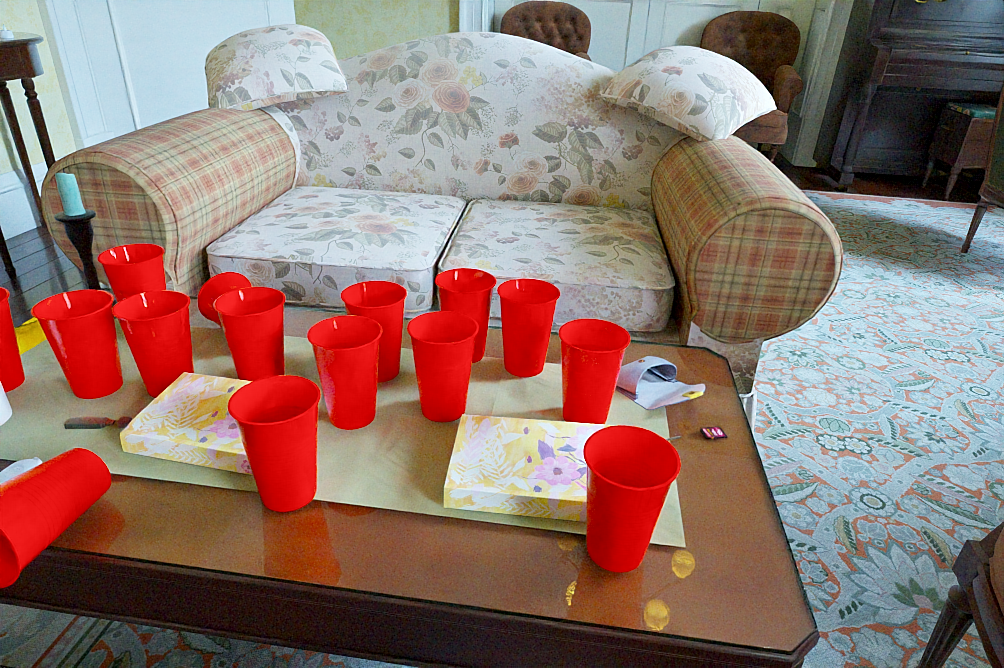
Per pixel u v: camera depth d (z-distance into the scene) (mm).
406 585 659
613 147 1873
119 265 990
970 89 3438
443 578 669
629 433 676
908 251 2916
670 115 1688
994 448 1631
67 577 714
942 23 3530
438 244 1560
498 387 979
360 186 1960
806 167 4333
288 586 654
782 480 1489
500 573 677
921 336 2169
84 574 707
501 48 1856
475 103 1868
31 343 1050
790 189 1278
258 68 1757
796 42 4154
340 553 692
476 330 850
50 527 646
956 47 3523
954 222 3341
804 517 1385
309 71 1785
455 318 896
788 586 678
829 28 3994
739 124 1696
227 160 1561
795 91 3857
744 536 739
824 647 1108
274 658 1048
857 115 3640
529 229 1621
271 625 705
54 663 1025
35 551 631
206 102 3323
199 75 3255
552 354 1089
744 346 1342
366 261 1438
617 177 1884
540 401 950
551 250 1504
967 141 3544
